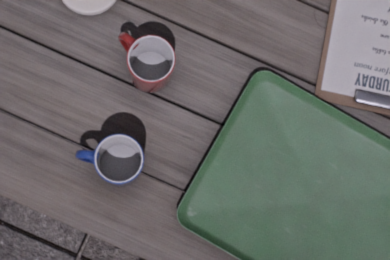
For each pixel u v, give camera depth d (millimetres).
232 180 1253
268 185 1256
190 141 1262
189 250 1233
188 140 1262
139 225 1234
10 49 1267
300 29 1308
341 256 1245
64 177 1238
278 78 1271
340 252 1246
